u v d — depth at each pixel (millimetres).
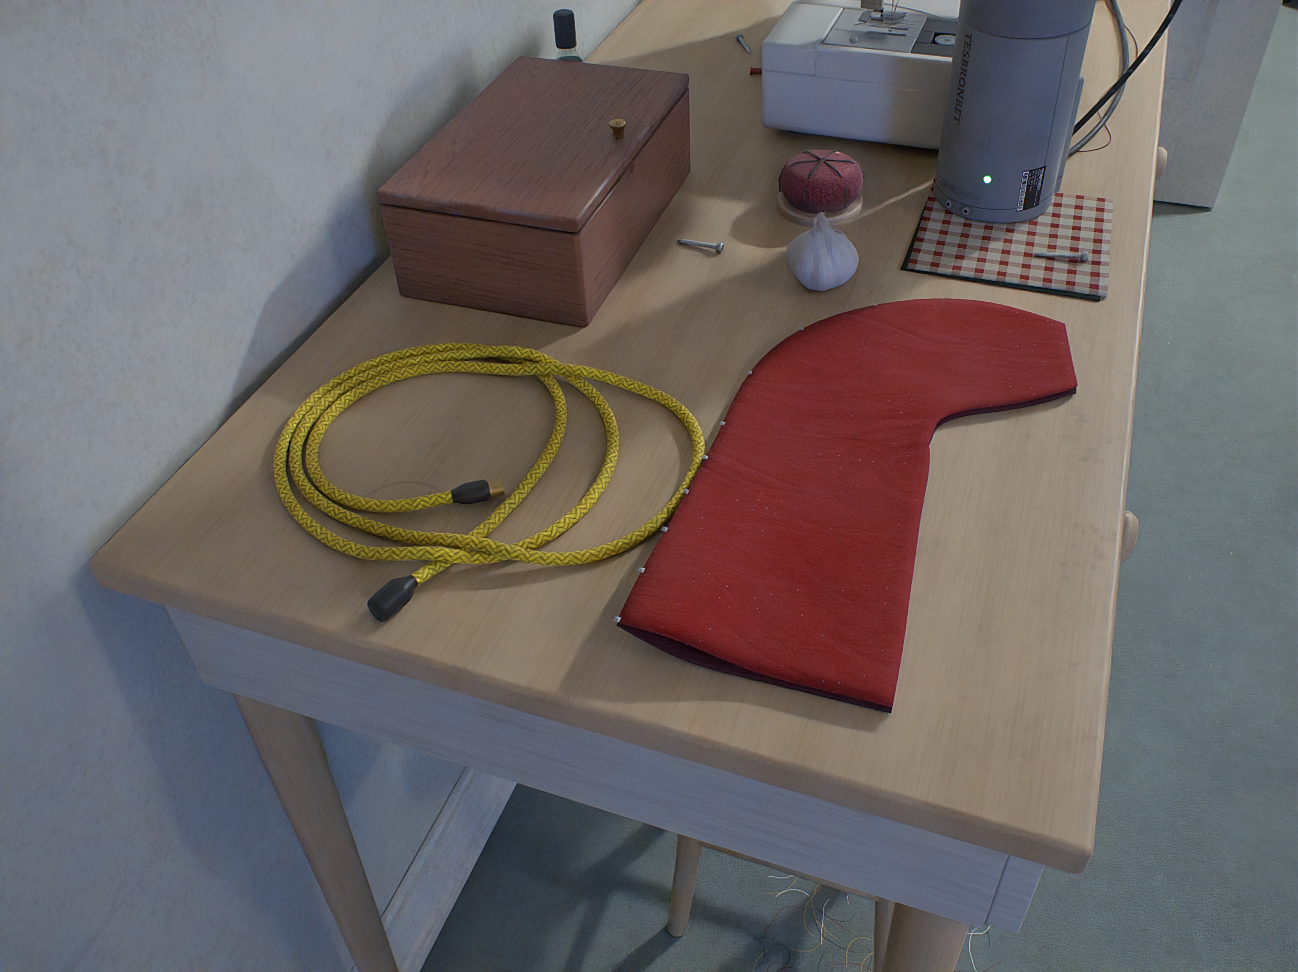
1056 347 742
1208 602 1540
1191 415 1829
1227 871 1255
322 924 1035
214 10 667
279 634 614
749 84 1079
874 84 927
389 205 779
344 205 832
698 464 671
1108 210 877
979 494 654
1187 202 2299
